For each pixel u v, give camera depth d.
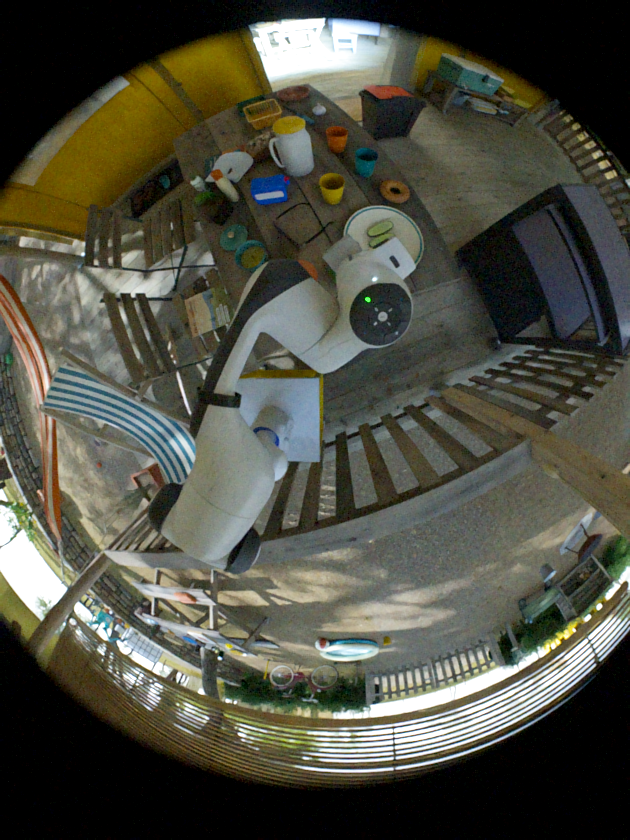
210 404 0.234
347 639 2.442
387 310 0.217
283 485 1.128
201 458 0.240
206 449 0.236
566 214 0.302
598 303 0.374
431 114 0.772
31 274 1.269
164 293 1.389
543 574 1.861
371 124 0.813
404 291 0.213
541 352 1.101
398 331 0.232
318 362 0.302
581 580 1.739
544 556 1.918
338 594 2.063
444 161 0.976
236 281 0.670
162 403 1.608
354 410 1.528
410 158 1.010
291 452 1.021
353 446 1.592
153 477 1.461
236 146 0.508
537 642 1.612
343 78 0.645
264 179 0.491
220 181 0.461
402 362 1.430
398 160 1.029
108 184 0.799
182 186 1.137
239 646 1.508
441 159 0.973
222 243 0.627
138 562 0.885
